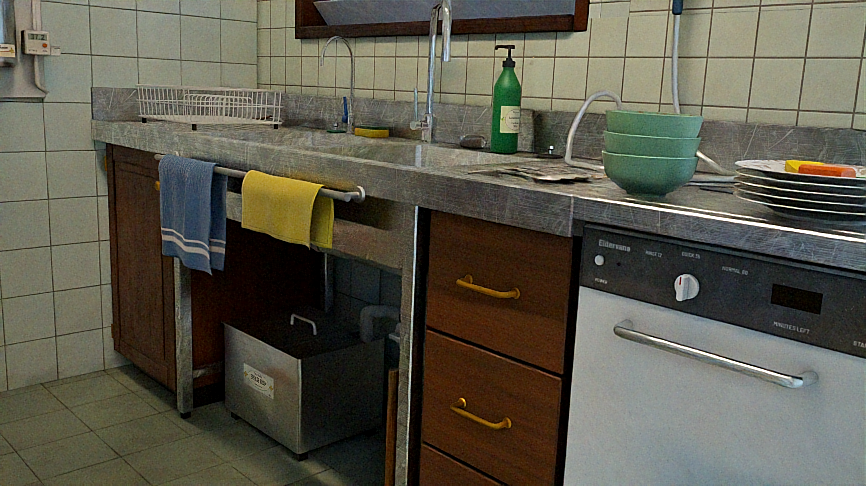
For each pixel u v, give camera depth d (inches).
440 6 76.06
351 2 99.76
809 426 37.58
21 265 96.15
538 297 50.00
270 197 64.11
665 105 66.91
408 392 60.40
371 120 95.43
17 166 93.94
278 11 108.43
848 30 55.83
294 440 81.56
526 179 53.22
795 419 38.04
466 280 54.05
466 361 55.47
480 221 53.06
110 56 99.47
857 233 37.30
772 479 39.20
